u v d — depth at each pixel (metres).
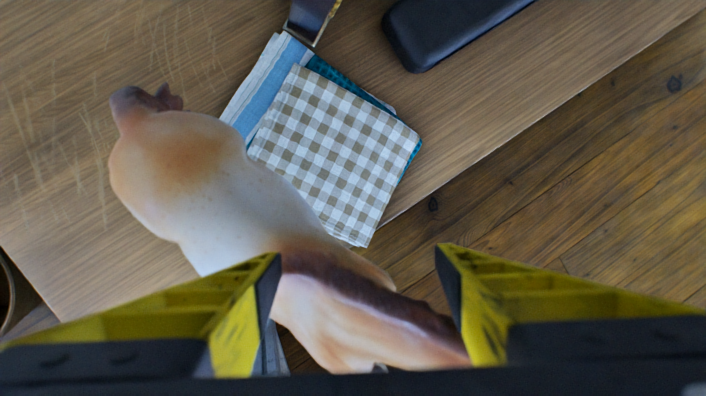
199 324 0.102
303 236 0.170
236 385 0.063
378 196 0.593
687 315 0.085
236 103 0.559
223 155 0.172
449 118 0.626
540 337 0.080
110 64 0.540
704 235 1.426
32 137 0.529
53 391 0.064
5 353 0.084
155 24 0.546
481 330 0.104
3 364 0.080
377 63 0.601
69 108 0.534
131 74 0.545
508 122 0.643
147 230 0.560
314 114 0.556
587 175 1.331
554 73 0.652
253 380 0.064
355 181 0.573
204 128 0.177
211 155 0.170
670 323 0.082
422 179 0.624
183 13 0.551
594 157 1.333
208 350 0.086
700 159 1.404
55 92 0.530
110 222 0.551
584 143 1.322
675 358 0.074
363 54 0.597
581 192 1.331
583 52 0.658
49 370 0.078
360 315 0.145
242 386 0.063
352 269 0.157
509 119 0.643
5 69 0.519
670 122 1.374
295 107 0.554
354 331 0.149
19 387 0.075
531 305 0.101
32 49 0.523
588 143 1.325
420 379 0.062
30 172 0.531
